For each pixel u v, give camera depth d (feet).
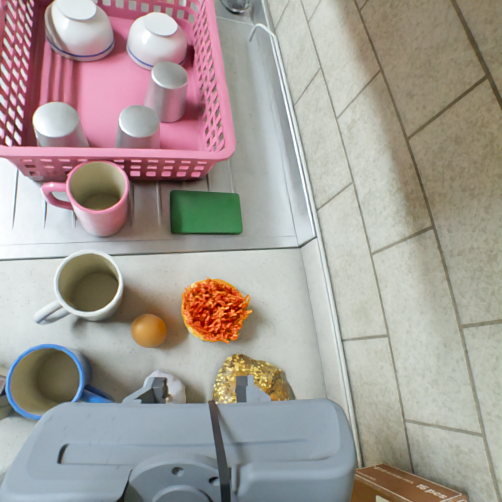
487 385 0.846
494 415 0.825
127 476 0.486
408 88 1.060
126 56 1.700
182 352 1.387
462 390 0.920
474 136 0.856
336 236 1.513
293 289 1.681
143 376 1.297
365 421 1.349
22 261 1.237
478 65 0.823
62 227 1.344
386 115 1.169
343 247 1.468
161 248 1.482
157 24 1.613
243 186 1.755
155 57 1.659
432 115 0.981
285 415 0.649
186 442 0.570
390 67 1.126
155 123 1.383
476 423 0.874
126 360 1.290
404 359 1.144
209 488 0.491
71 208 1.311
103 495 0.453
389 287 1.210
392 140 1.153
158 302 1.409
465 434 0.906
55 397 1.133
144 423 0.613
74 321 1.254
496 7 0.765
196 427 0.610
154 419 0.626
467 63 0.852
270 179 1.836
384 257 1.230
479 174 0.852
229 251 1.610
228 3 2.082
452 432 0.949
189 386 1.356
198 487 0.489
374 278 1.286
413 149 1.066
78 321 1.260
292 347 1.587
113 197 1.450
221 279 1.550
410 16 1.017
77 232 1.364
